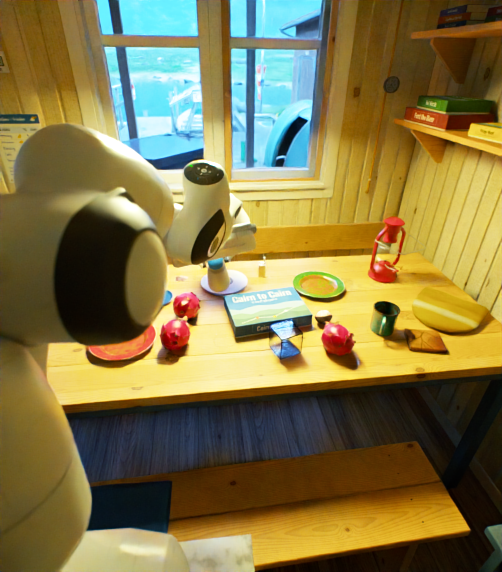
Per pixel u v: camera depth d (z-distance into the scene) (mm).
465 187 1539
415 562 1296
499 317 1398
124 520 990
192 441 1701
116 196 265
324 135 1817
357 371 1069
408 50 1652
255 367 1079
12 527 226
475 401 1554
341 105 1732
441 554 1318
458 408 1665
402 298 1406
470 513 1440
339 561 1296
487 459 1504
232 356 1119
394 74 1703
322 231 2057
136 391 997
